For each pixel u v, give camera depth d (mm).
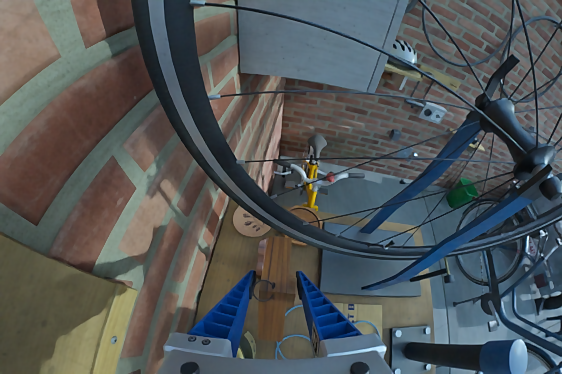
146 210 182
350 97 1286
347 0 234
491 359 128
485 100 136
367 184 1760
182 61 109
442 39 797
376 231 458
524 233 225
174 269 260
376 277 391
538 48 539
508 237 247
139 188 171
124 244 151
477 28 657
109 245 134
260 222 458
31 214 62
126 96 125
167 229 234
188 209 283
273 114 993
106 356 93
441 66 933
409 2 693
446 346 219
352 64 330
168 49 100
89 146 102
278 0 248
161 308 222
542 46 513
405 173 1817
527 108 886
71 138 85
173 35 93
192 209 303
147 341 182
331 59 329
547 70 600
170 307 243
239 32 301
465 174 1643
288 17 83
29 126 55
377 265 407
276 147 1479
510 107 115
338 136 1597
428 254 207
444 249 191
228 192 232
